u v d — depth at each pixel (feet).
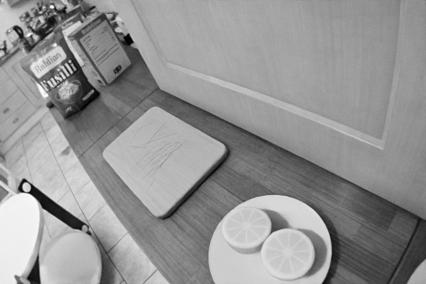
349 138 0.913
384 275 0.814
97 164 1.700
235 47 1.053
